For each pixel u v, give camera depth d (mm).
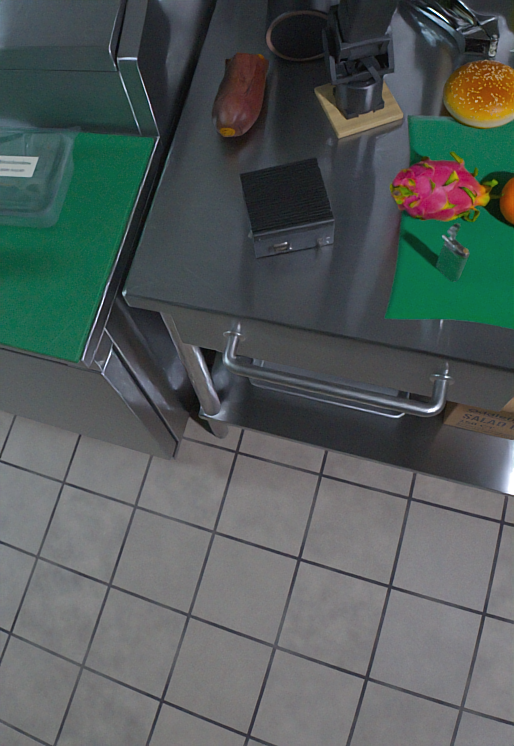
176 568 1566
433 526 1387
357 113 846
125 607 1573
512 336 685
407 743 1237
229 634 1462
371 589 1387
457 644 1276
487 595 1290
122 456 1729
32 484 1791
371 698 1300
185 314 874
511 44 816
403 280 756
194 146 944
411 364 775
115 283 943
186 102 981
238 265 846
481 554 1326
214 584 1519
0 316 952
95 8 869
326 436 1336
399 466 1259
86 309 904
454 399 822
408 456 1258
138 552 1615
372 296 764
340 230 812
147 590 1570
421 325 729
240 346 935
